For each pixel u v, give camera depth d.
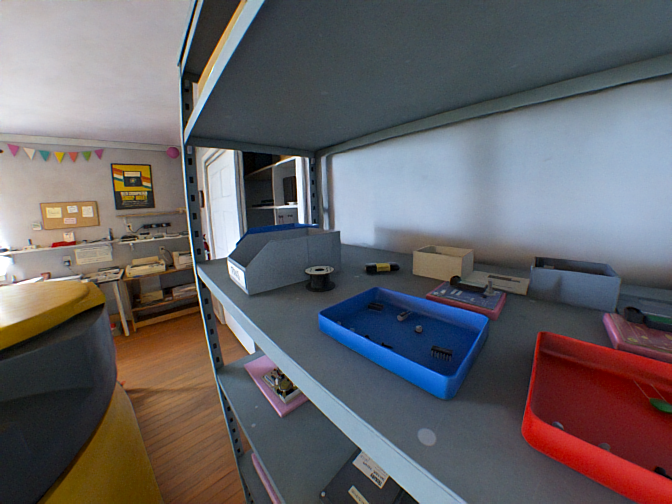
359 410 0.137
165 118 2.010
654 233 0.277
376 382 0.162
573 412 0.115
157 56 1.152
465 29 0.222
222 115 0.437
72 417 0.309
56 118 1.677
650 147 0.269
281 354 0.208
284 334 0.235
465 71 0.307
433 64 0.293
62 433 0.287
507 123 0.407
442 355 0.184
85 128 1.967
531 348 0.180
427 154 0.545
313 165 0.832
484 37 0.233
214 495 0.911
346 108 0.448
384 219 0.672
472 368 0.166
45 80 1.179
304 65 0.292
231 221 1.882
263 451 0.387
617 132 0.294
